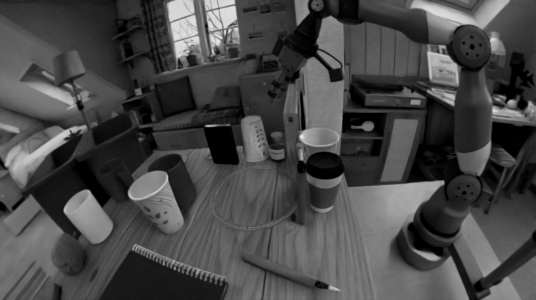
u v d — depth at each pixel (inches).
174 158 15.87
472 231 12.96
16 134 62.12
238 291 9.02
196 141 72.81
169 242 12.05
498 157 29.26
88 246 10.97
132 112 77.22
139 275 9.08
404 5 33.64
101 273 9.08
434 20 6.37
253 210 14.38
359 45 45.94
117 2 54.98
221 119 67.03
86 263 9.50
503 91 37.40
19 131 64.55
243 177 18.09
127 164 23.71
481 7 25.94
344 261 9.93
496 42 21.21
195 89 79.86
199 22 69.97
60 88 64.86
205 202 15.55
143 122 79.96
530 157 26.19
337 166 11.00
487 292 5.82
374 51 46.07
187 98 78.68
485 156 7.19
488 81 38.18
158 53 68.44
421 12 6.64
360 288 8.31
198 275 9.41
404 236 13.66
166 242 12.04
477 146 7.32
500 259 22.85
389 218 17.50
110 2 51.92
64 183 16.58
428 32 6.91
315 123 21.79
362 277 8.84
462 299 8.17
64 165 15.84
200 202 15.60
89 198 10.91
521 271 17.46
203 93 80.67
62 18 32.29
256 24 62.85
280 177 17.54
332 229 12.07
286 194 15.55
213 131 18.22
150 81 78.76
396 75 48.63
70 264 7.60
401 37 42.03
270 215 13.80
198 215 14.30
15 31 19.14
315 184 11.72
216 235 12.55
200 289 8.66
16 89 41.74
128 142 23.06
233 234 12.56
